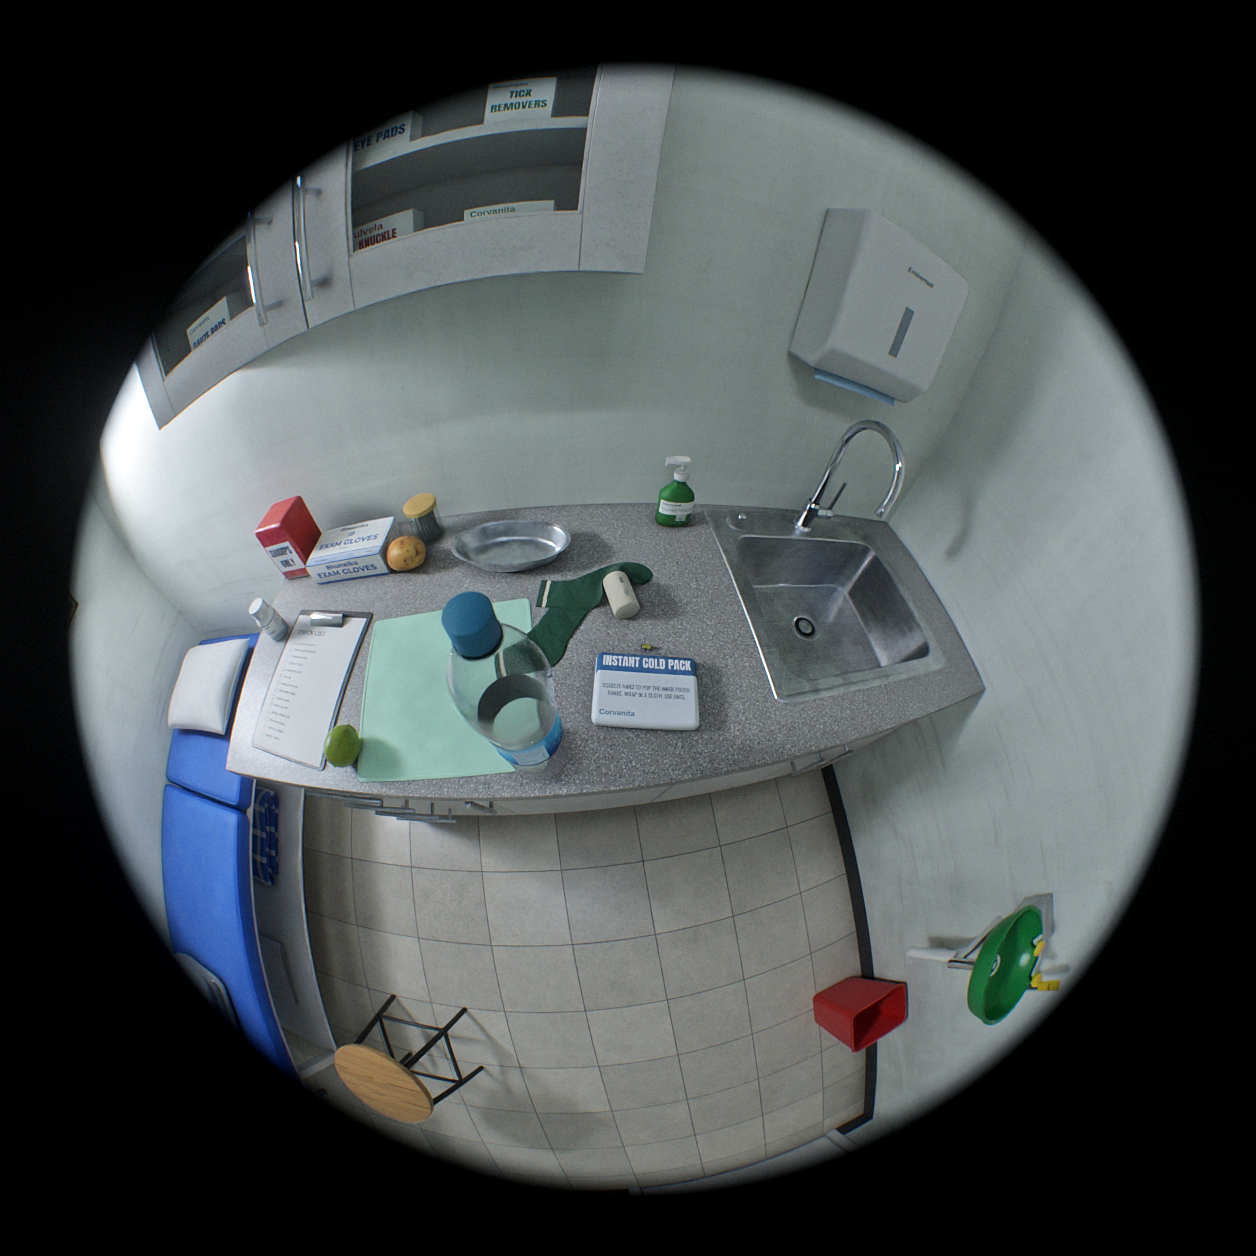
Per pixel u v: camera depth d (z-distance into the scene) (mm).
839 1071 500
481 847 1105
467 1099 383
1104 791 214
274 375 316
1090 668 314
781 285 398
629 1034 726
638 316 454
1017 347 303
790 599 930
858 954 898
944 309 287
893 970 686
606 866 1129
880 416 635
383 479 616
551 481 730
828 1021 642
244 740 383
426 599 608
